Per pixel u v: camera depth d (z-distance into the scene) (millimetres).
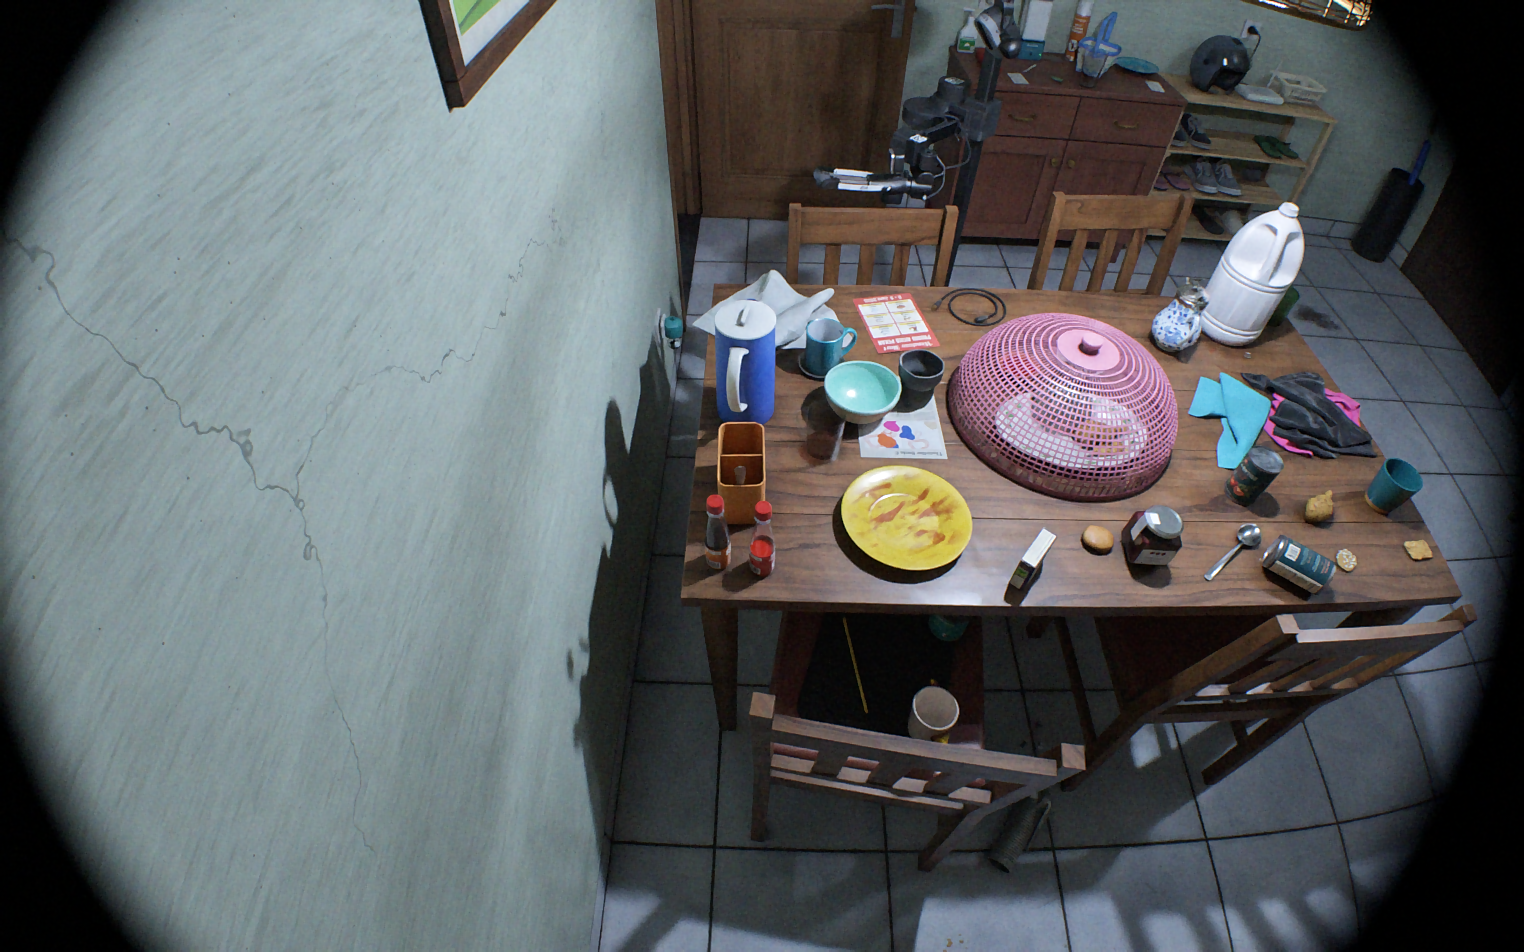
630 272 1644
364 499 550
